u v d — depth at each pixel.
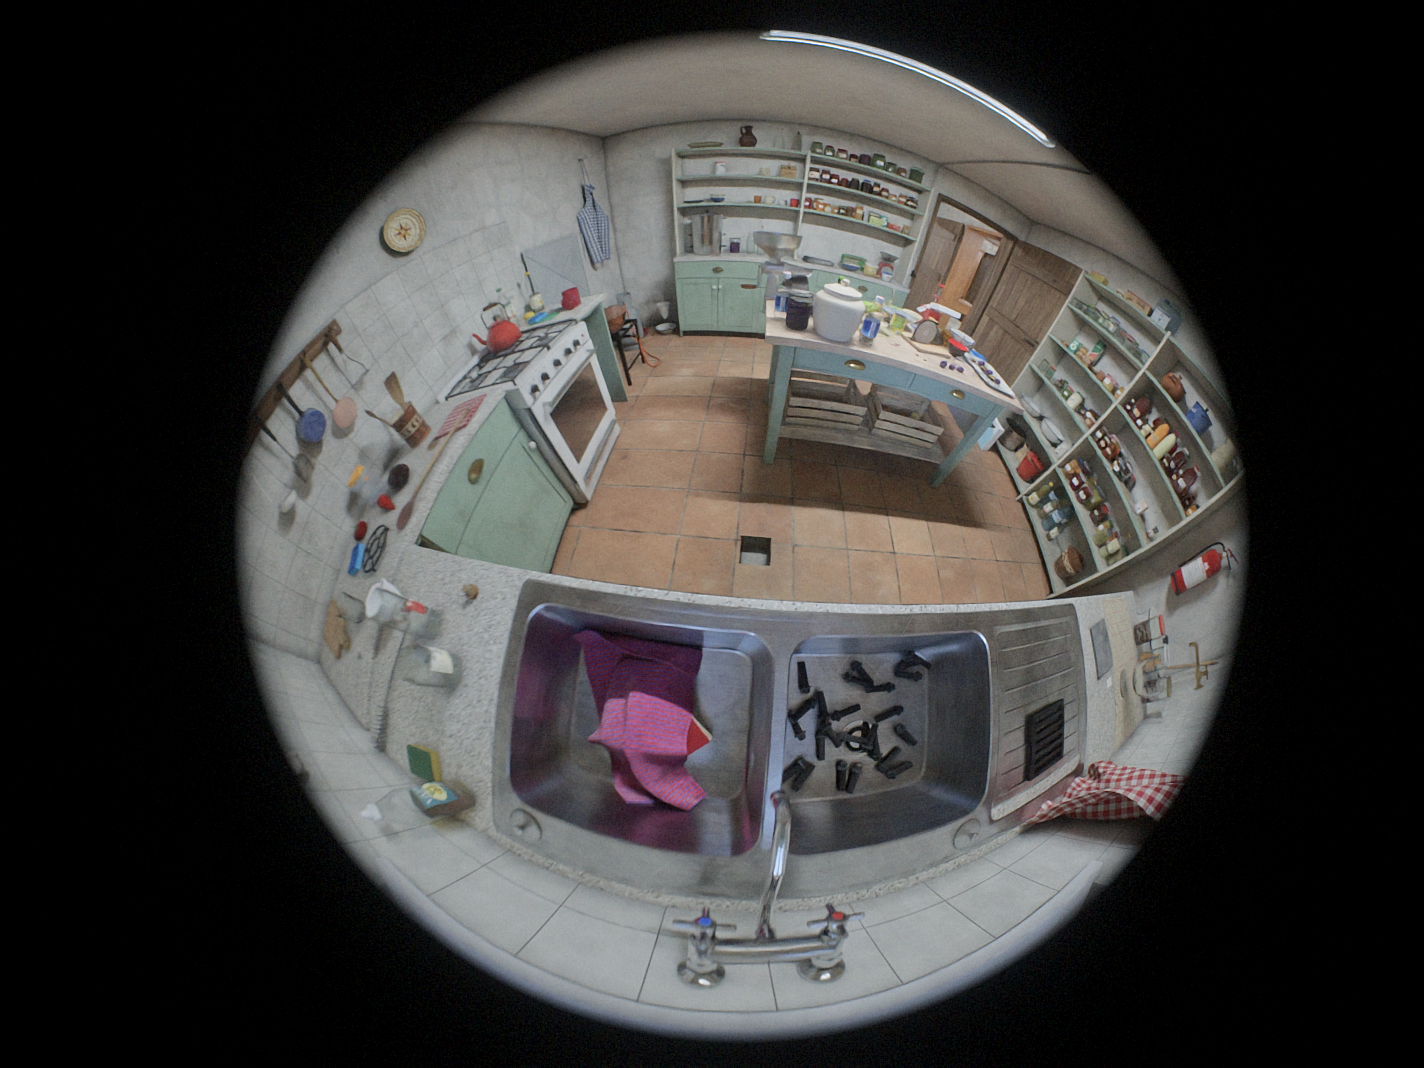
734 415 1.911
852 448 1.821
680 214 1.483
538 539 1.149
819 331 0.938
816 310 0.867
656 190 1.275
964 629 0.417
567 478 1.288
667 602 0.428
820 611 0.435
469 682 0.329
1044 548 1.423
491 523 0.834
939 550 1.488
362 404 0.369
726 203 1.340
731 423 1.870
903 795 0.393
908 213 1.234
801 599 1.335
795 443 1.806
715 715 0.521
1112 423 0.764
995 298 1.598
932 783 0.395
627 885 0.202
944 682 0.494
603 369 1.697
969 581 1.398
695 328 2.409
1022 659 0.387
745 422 1.880
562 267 1.240
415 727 0.251
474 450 0.693
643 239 1.738
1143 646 0.352
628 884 0.201
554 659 0.461
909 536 1.522
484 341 0.856
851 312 0.805
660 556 1.406
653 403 1.961
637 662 0.527
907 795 0.389
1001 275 1.383
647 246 1.814
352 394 0.307
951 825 0.244
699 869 0.232
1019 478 1.738
